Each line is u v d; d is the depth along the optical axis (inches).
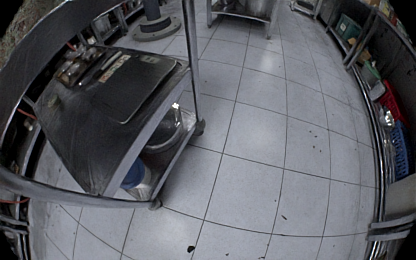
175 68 15.07
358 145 29.08
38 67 2.83
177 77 14.23
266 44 45.93
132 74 14.03
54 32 2.76
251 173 27.71
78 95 14.32
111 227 22.98
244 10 43.94
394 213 11.72
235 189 26.54
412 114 15.93
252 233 22.92
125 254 20.76
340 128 31.44
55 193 4.92
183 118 24.76
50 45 2.91
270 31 44.18
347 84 39.28
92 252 19.88
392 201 13.78
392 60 23.97
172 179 27.49
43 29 2.19
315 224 22.34
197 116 23.63
